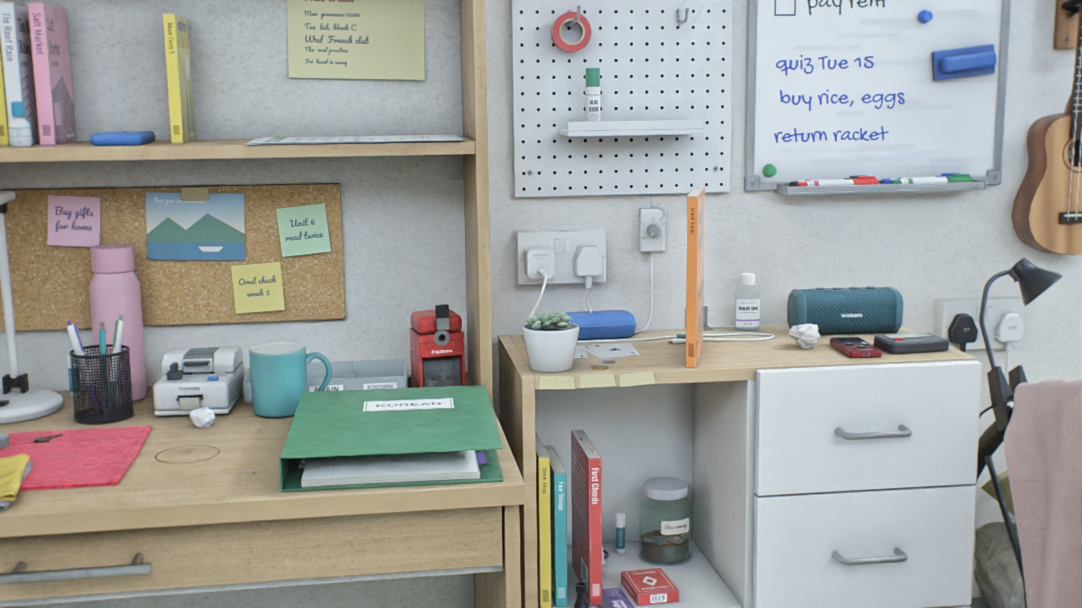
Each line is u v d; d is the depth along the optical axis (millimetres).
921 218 2120
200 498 1425
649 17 1975
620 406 2083
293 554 1467
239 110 1915
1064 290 2180
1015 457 1795
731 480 1887
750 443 1804
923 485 1831
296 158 1939
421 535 1485
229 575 1460
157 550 1443
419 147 1742
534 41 1955
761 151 2051
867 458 1811
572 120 1985
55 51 1776
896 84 2065
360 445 1476
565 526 1839
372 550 1480
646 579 1910
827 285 2116
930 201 2117
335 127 1939
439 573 1517
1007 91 2104
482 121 1745
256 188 1935
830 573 1833
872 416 1801
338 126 1940
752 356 1857
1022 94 2109
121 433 1686
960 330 2104
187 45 1856
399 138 1806
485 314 1791
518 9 1944
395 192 1985
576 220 2035
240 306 1957
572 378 1745
